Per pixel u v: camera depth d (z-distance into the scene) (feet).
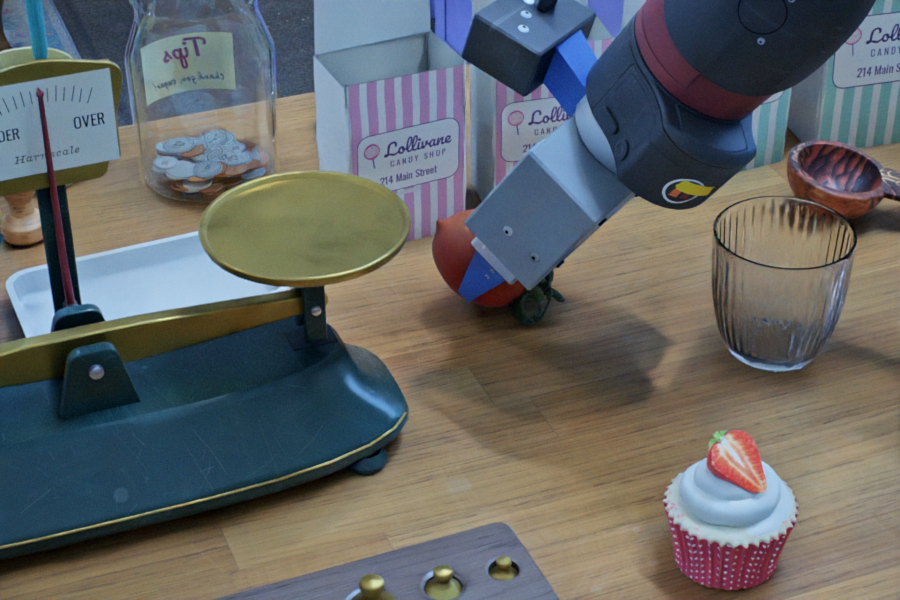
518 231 3.306
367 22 3.859
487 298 3.654
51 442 3.054
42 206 3.155
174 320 3.154
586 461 3.319
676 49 3.035
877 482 3.261
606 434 3.387
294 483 3.200
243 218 3.199
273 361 3.241
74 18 12.251
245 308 3.197
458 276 3.625
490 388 3.513
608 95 3.184
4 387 3.176
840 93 4.229
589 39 4.066
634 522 3.172
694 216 4.064
